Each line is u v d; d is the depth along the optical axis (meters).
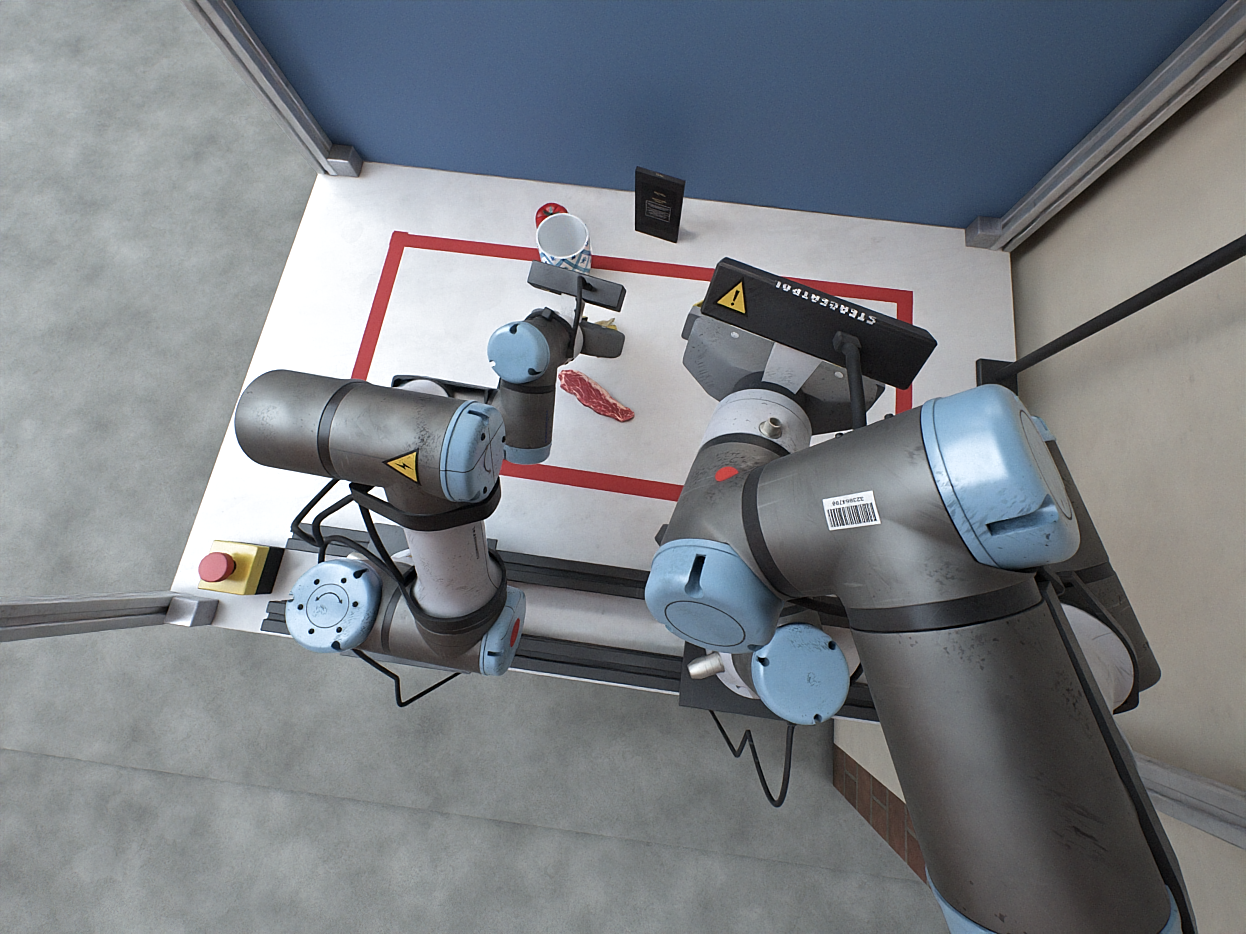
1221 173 0.562
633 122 0.742
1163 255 0.617
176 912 1.299
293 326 0.812
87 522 1.538
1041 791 0.135
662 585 0.208
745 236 0.853
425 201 0.872
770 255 0.843
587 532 0.727
